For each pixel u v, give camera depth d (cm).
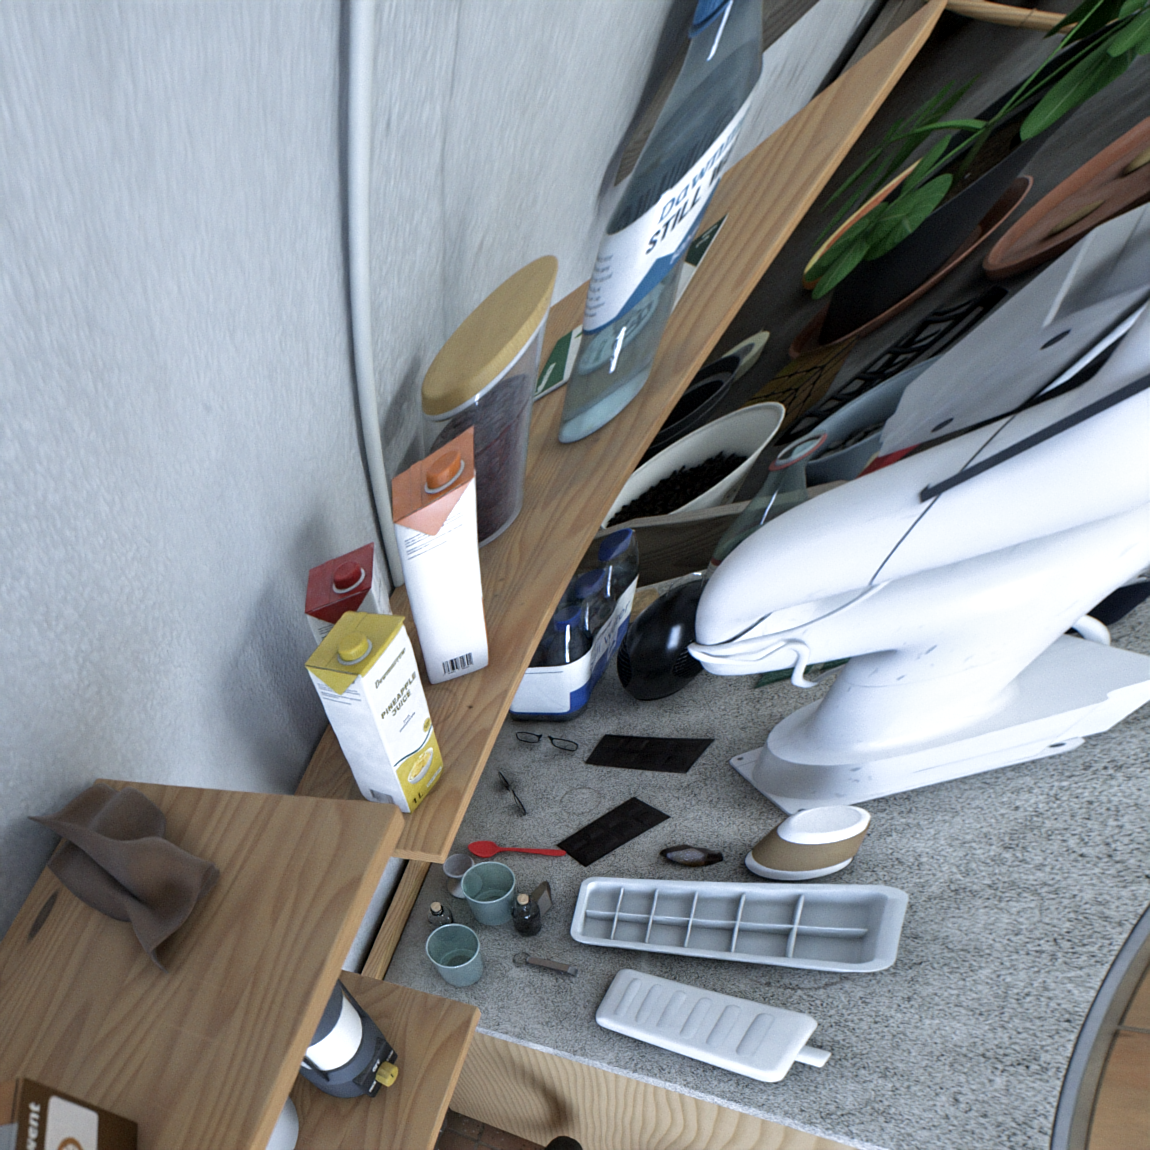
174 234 56.2
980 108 148.8
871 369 134.7
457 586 71.3
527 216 96.4
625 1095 103.9
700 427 138.3
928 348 126.7
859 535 68.9
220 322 60.9
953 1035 85.3
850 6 146.9
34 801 55.2
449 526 66.4
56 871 54.5
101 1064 42.6
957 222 132.8
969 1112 82.6
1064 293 81.1
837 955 90.5
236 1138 35.5
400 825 41.4
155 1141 37.9
